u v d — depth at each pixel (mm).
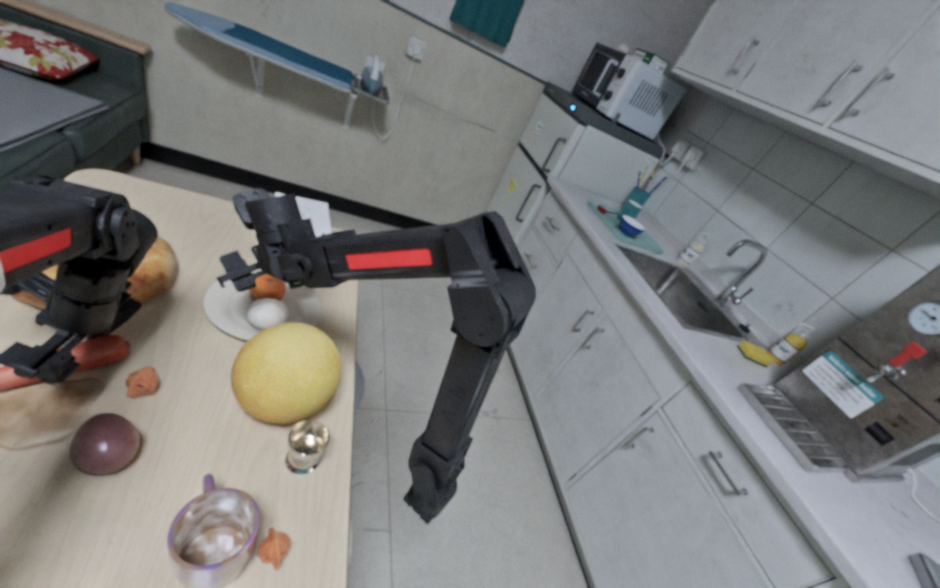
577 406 1502
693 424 1070
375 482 1327
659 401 1179
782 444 929
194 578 374
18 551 386
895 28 1012
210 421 549
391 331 1896
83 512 426
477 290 354
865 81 1049
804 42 1209
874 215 1229
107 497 444
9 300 556
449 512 1358
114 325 538
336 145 2241
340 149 2260
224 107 2008
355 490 1281
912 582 748
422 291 2242
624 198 2152
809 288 1353
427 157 2395
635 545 1167
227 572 390
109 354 530
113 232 395
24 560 384
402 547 1214
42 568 385
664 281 1704
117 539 422
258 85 1914
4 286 278
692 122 1929
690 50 1610
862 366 955
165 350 597
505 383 1962
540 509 1516
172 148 2082
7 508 405
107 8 1681
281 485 527
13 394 478
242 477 515
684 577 1019
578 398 1505
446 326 2100
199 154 2129
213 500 421
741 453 946
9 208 298
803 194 1422
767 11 1336
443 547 1264
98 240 386
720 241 1680
